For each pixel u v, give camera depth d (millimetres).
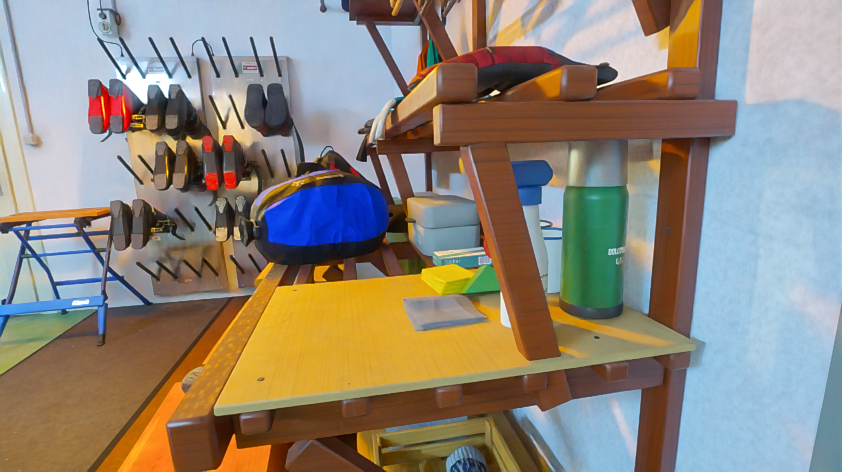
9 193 2603
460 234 866
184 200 2779
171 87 2380
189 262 2862
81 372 1956
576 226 479
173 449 343
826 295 325
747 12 372
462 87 328
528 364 394
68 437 1477
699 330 454
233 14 2670
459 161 1377
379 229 909
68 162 2662
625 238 478
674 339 431
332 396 361
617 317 494
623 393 596
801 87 332
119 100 2261
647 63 502
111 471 1304
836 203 314
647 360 467
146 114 2332
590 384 459
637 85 415
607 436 643
